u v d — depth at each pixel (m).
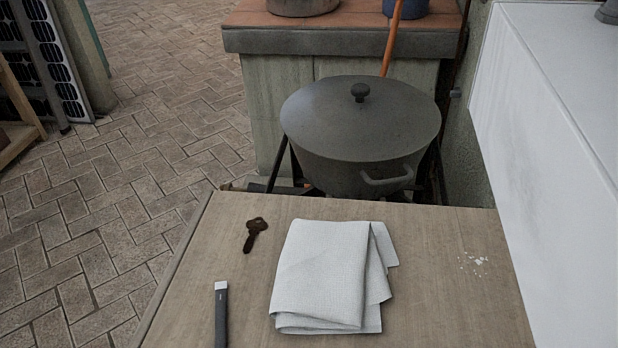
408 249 0.428
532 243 0.214
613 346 0.140
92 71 2.179
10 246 1.587
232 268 0.417
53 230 1.645
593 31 0.262
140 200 1.774
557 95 0.202
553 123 0.198
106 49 3.075
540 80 0.217
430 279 0.398
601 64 0.226
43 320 1.332
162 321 0.374
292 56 0.997
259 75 1.045
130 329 1.299
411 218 0.461
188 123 2.222
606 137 0.174
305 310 0.355
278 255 0.428
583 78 0.214
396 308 0.376
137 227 1.643
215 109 2.330
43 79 1.997
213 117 2.258
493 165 0.290
